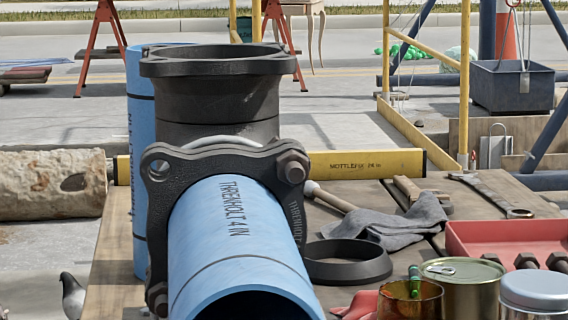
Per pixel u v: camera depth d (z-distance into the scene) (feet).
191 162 3.830
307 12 31.059
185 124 4.240
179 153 3.868
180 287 2.965
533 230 5.827
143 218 5.303
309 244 5.628
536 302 3.703
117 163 7.256
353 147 20.548
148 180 3.828
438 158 18.775
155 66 4.102
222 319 3.553
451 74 27.144
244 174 3.857
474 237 5.820
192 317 2.734
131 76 5.203
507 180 7.310
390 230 5.844
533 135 22.991
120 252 5.849
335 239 5.688
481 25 27.012
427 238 6.104
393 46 35.085
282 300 3.510
